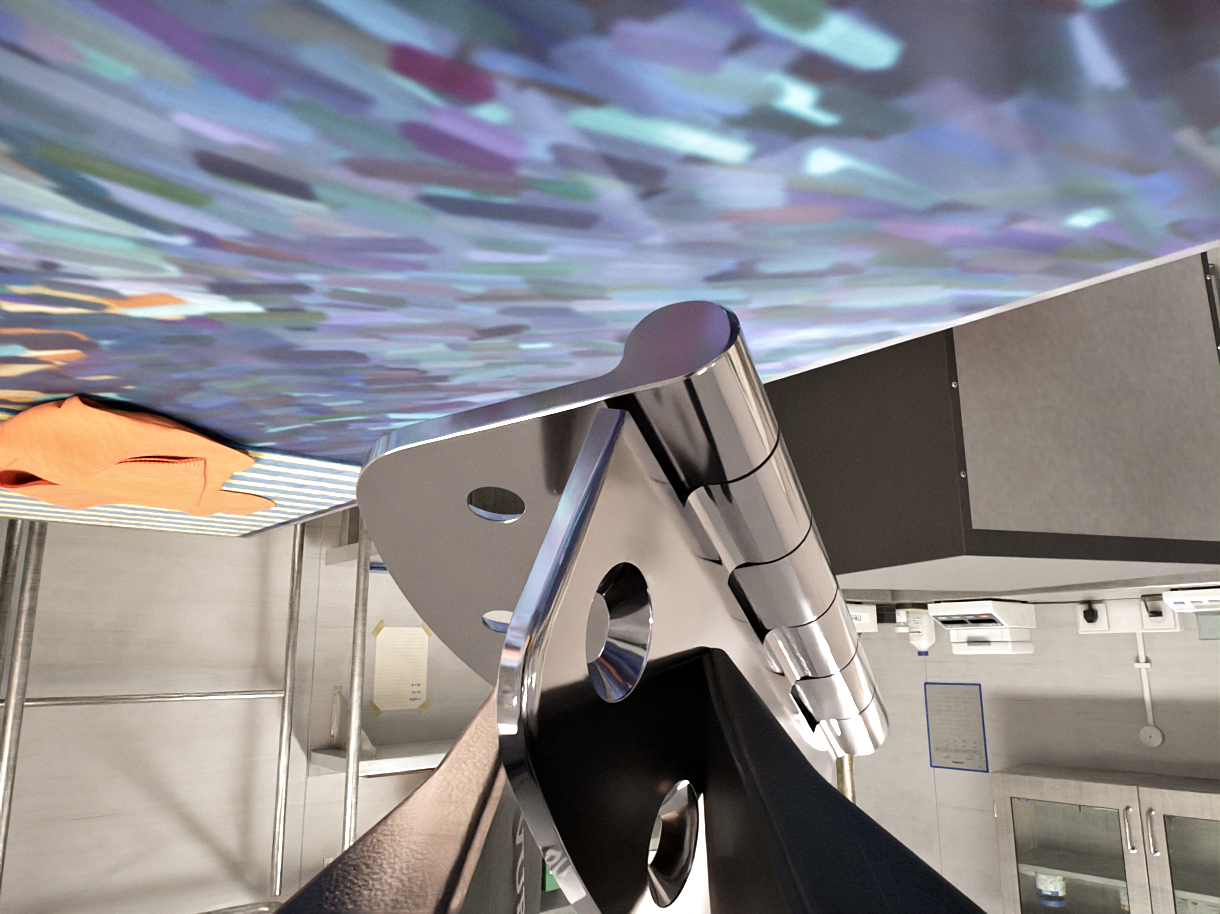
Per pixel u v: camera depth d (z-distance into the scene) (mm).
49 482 479
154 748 1745
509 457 87
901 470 1146
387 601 2153
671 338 81
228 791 1827
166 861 1725
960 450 1053
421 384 343
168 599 1809
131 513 635
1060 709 2768
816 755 138
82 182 193
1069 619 2784
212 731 1826
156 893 1704
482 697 2295
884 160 189
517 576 106
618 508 76
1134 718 2600
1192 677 2498
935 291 259
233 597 1901
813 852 59
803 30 148
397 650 2148
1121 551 1117
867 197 204
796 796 66
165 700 1698
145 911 1686
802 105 169
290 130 175
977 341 1102
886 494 1174
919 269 243
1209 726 2449
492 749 73
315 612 2022
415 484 92
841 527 1272
